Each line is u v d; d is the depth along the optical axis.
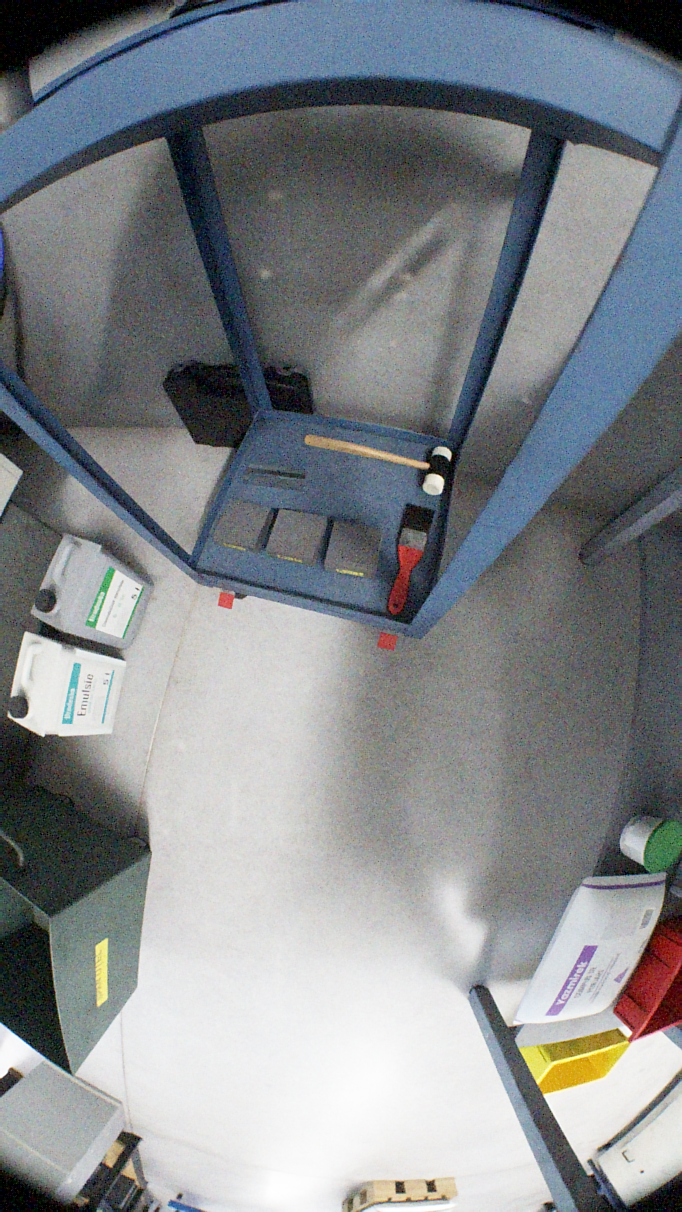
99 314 0.524
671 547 0.621
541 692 0.774
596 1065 0.341
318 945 0.645
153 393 0.813
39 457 0.988
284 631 0.818
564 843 0.687
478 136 0.153
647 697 0.550
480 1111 0.411
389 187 0.265
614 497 0.765
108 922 0.423
